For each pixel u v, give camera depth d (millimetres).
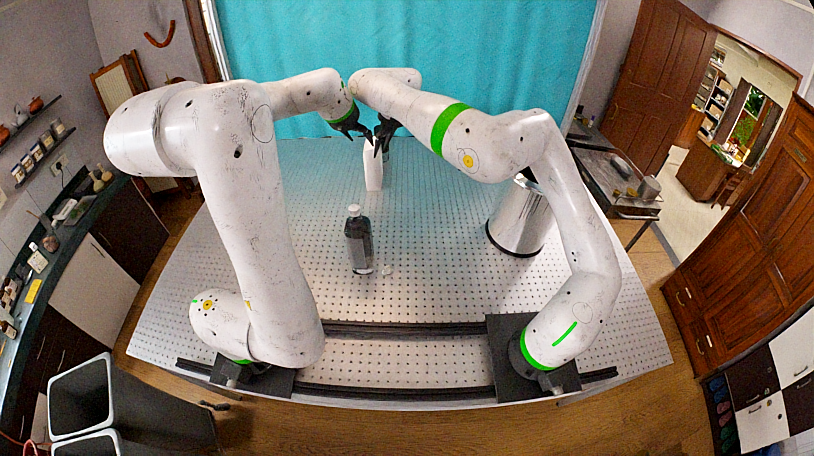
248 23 972
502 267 889
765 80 1663
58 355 744
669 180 2870
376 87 621
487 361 678
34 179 846
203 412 994
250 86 235
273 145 289
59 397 402
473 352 696
